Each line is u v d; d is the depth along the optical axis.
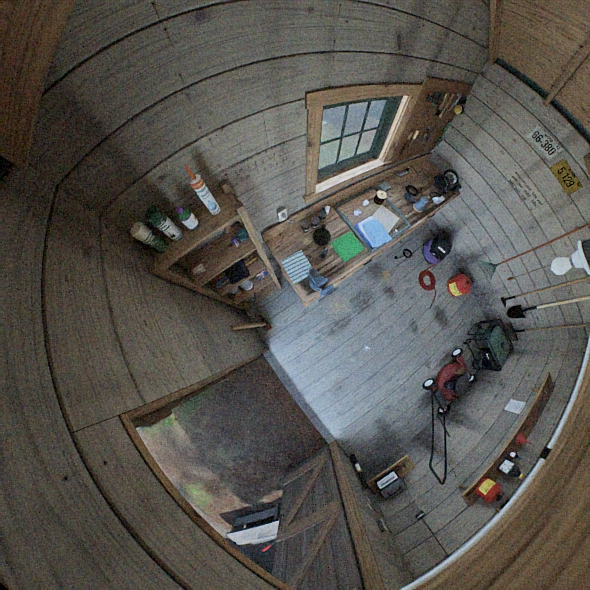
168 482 0.230
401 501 1.070
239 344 1.340
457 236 2.090
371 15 0.265
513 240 1.324
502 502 0.455
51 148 0.188
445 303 2.273
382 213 1.564
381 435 1.901
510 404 1.120
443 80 0.645
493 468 0.675
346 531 0.643
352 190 1.550
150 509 0.151
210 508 1.580
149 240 0.623
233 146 0.656
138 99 0.276
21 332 0.121
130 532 0.095
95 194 0.406
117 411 0.249
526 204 0.998
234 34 0.246
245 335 1.637
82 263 0.335
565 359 0.821
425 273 2.374
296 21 0.260
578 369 0.629
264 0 0.176
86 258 0.356
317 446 1.890
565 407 0.562
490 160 1.109
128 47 0.143
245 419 1.976
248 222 0.860
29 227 0.172
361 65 0.495
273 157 0.838
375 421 1.952
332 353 2.162
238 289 1.713
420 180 1.681
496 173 1.133
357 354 2.154
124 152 0.381
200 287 1.107
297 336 2.211
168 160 0.528
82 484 0.094
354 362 2.133
